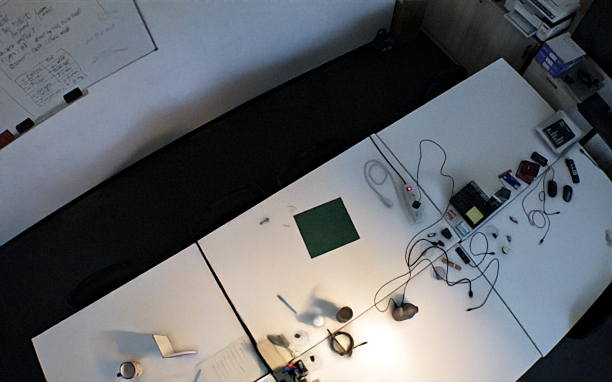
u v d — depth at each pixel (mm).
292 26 2761
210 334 1867
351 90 3316
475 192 1987
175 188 2991
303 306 1892
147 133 2838
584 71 2358
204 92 2838
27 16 1538
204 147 3132
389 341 1820
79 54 1915
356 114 3214
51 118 2158
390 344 1813
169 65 2420
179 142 3152
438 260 1976
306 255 1998
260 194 2129
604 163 2778
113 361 1805
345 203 2107
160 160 3098
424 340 1812
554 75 2342
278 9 2540
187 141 3161
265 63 2952
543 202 2075
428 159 2190
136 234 2844
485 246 1988
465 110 2322
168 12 2073
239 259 1998
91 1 1704
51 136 2269
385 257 1979
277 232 2052
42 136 2219
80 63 1966
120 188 3006
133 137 2779
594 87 2301
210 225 2098
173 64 2433
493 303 1867
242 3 2327
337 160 2213
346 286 1926
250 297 1916
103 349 1830
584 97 2265
